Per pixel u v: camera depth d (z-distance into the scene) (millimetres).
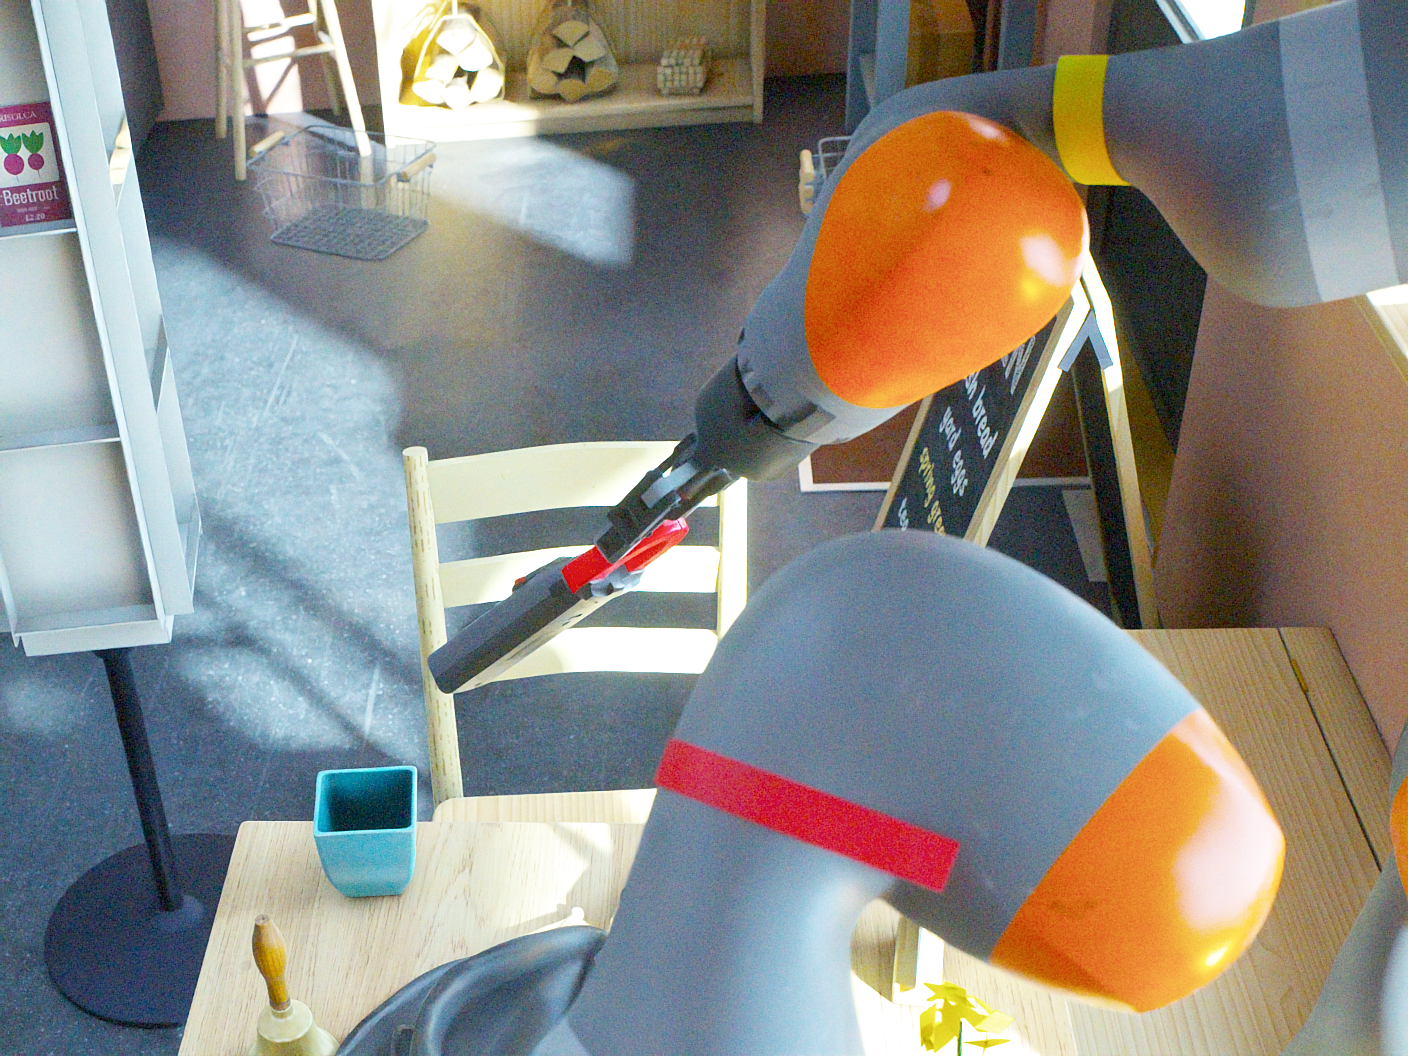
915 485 2691
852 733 671
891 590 677
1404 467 1970
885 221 929
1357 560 2111
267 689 3154
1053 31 3792
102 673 3256
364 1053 1458
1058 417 3492
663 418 3692
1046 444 3424
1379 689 2045
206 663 3237
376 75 5250
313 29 5197
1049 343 2198
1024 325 935
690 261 4235
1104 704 653
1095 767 647
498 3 5059
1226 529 2621
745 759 688
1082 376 2545
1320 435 2232
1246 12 2606
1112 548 2676
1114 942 658
